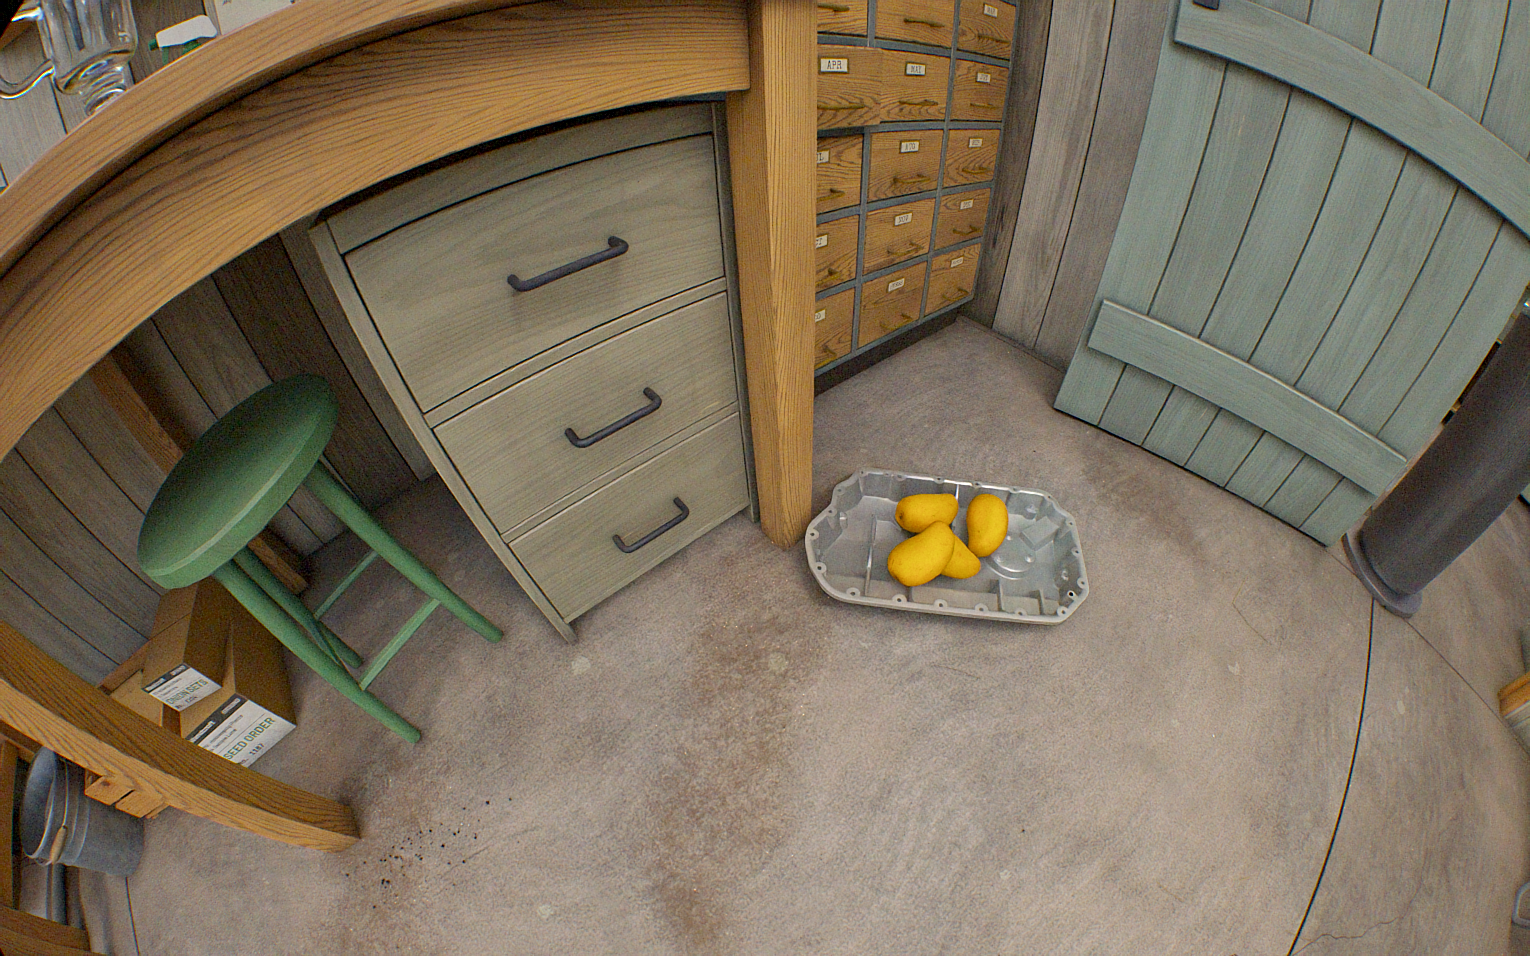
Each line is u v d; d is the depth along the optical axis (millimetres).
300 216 186
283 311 561
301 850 423
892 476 854
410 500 911
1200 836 464
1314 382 630
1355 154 362
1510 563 629
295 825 361
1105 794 532
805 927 453
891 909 464
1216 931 365
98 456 350
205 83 84
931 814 543
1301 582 722
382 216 262
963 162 901
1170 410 879
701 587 780
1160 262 718
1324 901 332
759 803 560
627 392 529
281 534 733
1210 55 428
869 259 902
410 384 352
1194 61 452
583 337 453
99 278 95
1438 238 320
